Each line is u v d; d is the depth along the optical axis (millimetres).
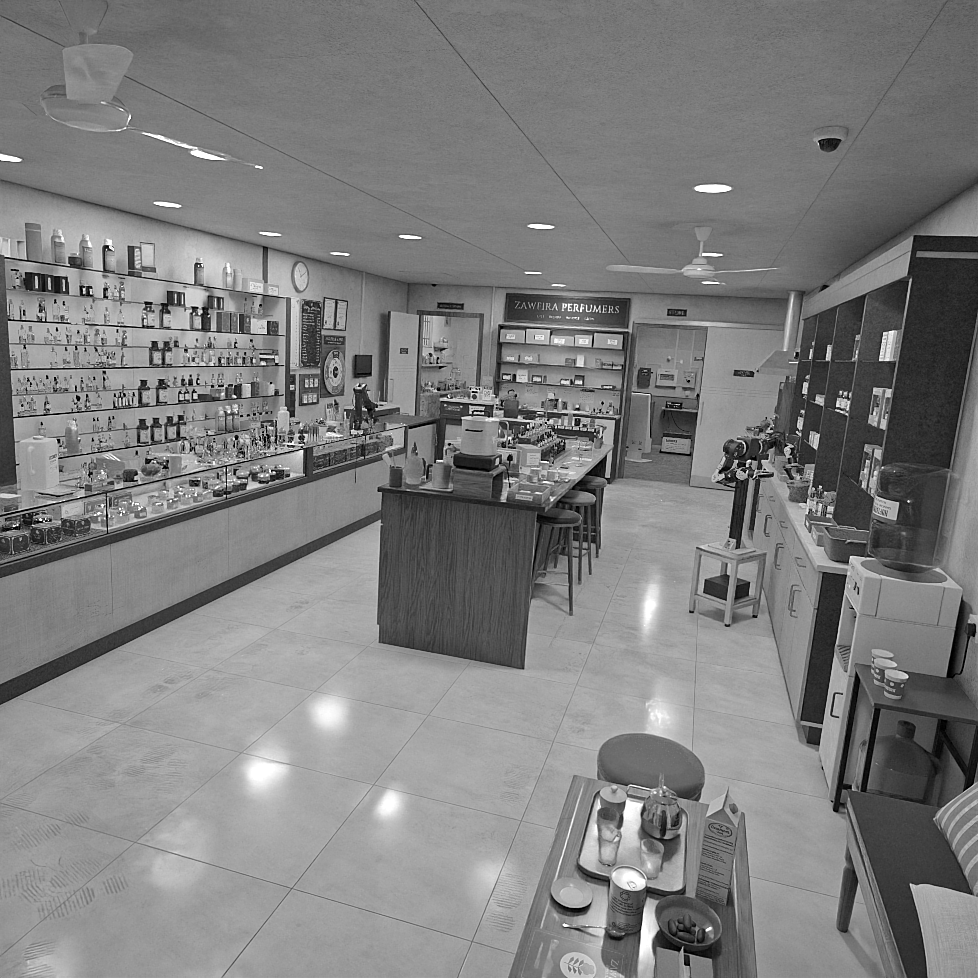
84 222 5235
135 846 2472
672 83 2261
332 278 8690
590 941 1623
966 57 1943
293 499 5556
